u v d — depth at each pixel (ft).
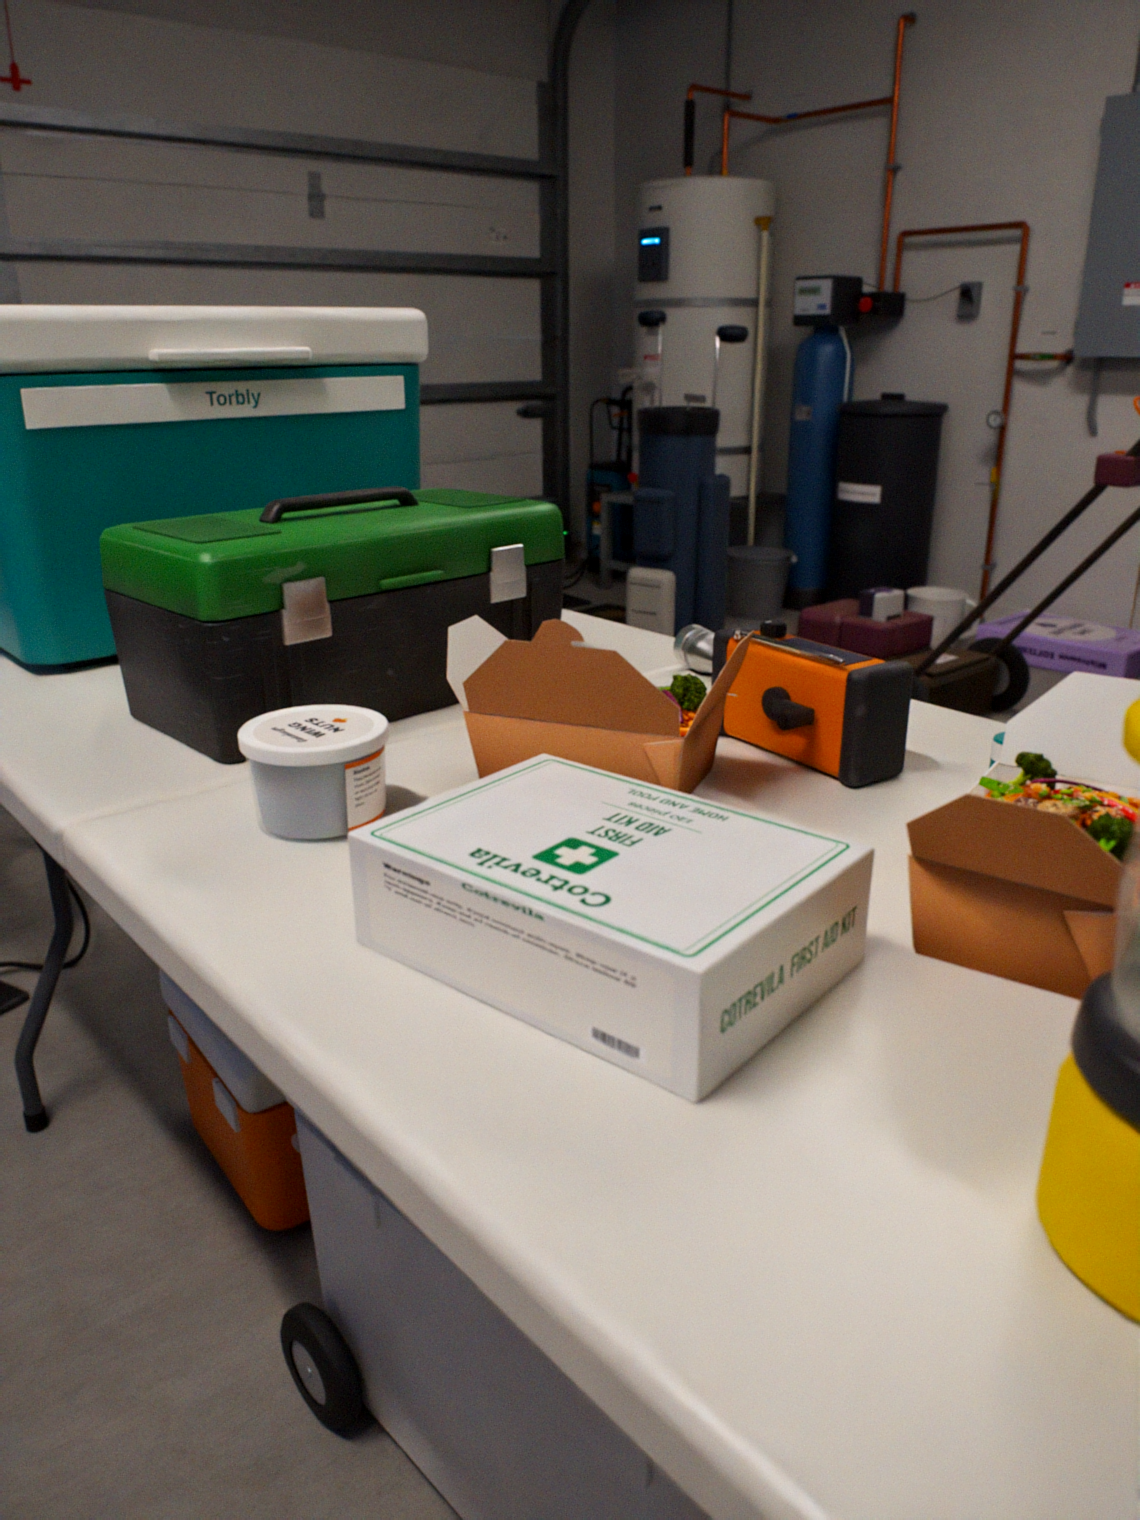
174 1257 4.634
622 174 17.698
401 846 2.048
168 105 13.258
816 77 14.734
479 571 3.514
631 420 17.011
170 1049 6.016
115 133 12.920
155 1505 3.623
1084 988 1.958
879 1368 1.267
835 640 11.170
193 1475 3.723
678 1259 1.424
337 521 3.347
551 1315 1.389
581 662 2.638
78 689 3.801
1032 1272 1.397
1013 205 13.178
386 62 14.818
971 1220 1.482
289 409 4.197
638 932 1.746
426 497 3.797
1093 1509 1.106
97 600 3.956
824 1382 1.251
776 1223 1.481
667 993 1.690
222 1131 4.840
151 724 3.391
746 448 15.626
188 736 3.218
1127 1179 1.278
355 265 15.185
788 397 16.283
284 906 2.327
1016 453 13.871
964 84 13.274
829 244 15.181
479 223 16.341
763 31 15.172
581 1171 1.578
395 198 15.408
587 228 17.788
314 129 14.446
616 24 17.079
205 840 2.638
